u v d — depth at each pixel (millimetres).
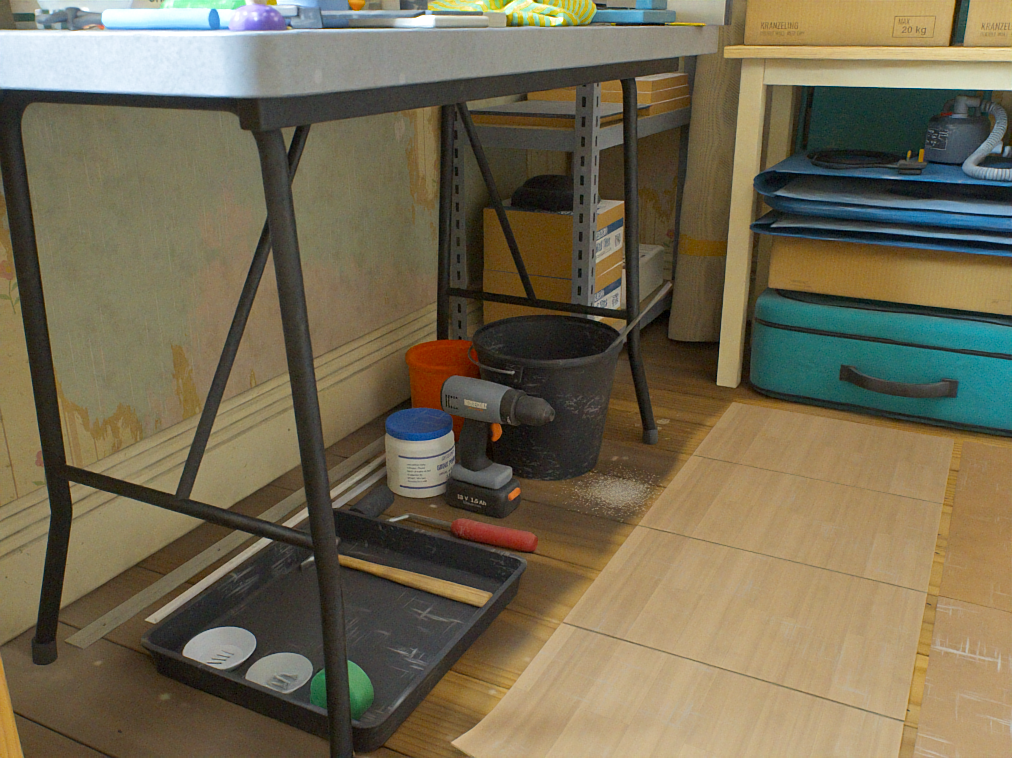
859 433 1926
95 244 1335
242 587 1367
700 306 2384
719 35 2247
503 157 2379
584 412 1689
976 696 1175
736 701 1168
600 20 1403
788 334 2034
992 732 1115
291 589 1401
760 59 1930
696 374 2261
